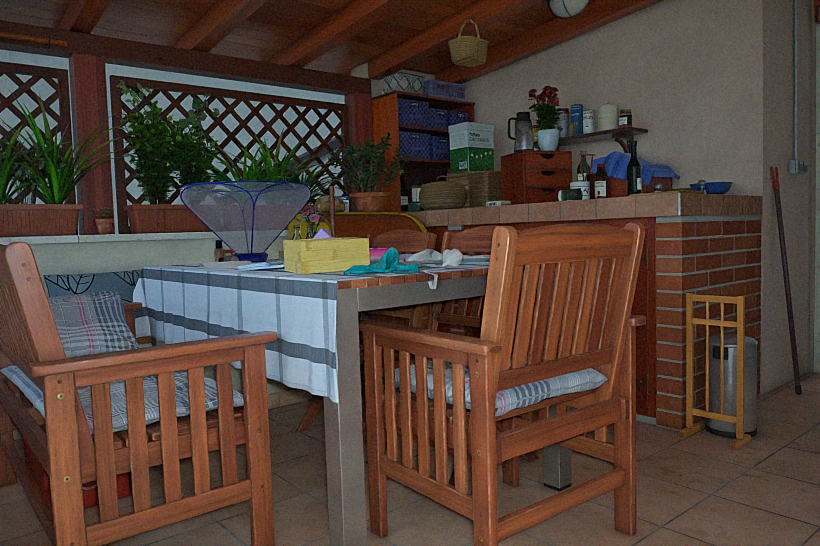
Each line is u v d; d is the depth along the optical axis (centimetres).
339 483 152.7
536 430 152.9
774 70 315.8
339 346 150.4
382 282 154.7
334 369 147.1
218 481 227.3
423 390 160.4
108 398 140.8
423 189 386.6
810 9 347.0
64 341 214.8
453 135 424.1
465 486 149.8
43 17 320.2
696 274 268.5
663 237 265.0
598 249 158.5
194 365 153.0
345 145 421.1
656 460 233.8
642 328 277.6
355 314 153.1
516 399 155.1
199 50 353.5
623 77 364.8
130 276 305.5
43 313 133.7
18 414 180.1
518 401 155.2
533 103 376.8
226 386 158.9
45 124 290.7
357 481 155.0
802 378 347.0
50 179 295.4
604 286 165.0
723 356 249.1
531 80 416.8
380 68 420.2
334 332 146.7
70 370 133.0
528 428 151.2
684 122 338.6
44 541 184.4
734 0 314.1
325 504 205.1
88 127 315.6
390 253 169.2
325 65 431.6
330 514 157.0
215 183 246.0
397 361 219.8
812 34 348.5
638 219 275.6
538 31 393.8
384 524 180.8
